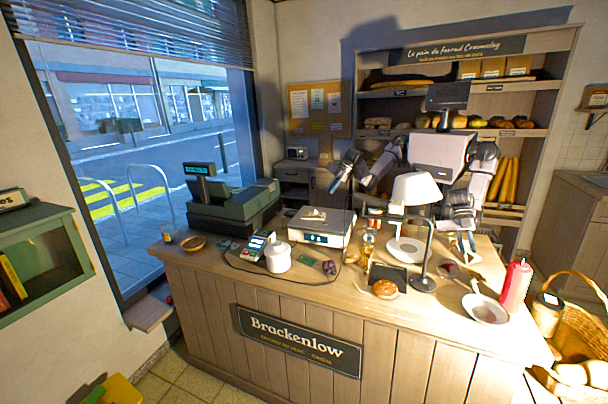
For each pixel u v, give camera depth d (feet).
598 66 6.039
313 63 8.625
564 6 5.929
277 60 9.009
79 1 3.670
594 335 3.200
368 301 2.785
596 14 5.778
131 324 4.553
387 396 3.316
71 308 3.855
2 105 3.016
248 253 3.448
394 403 3.300
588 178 6.363
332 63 8.383
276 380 4.235
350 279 3.135
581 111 6.188
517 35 5.535
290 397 4.234
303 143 9.793
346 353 3.298
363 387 3.441
